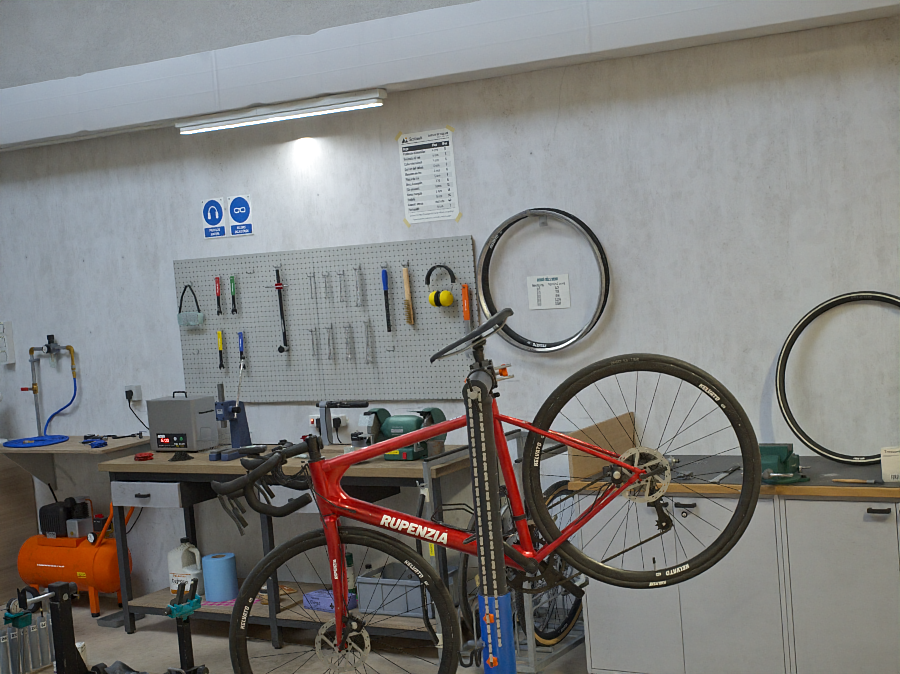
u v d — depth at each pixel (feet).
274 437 23.720
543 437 13.153
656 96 19.573
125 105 23.486
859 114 18.158
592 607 18.593
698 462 19.135
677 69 19.375
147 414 25.181
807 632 17.095
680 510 17.802
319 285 22.817
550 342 20.820
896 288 18.135
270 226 23.316
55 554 24.957
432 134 21.510
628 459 13.033
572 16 19.113
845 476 17.272
